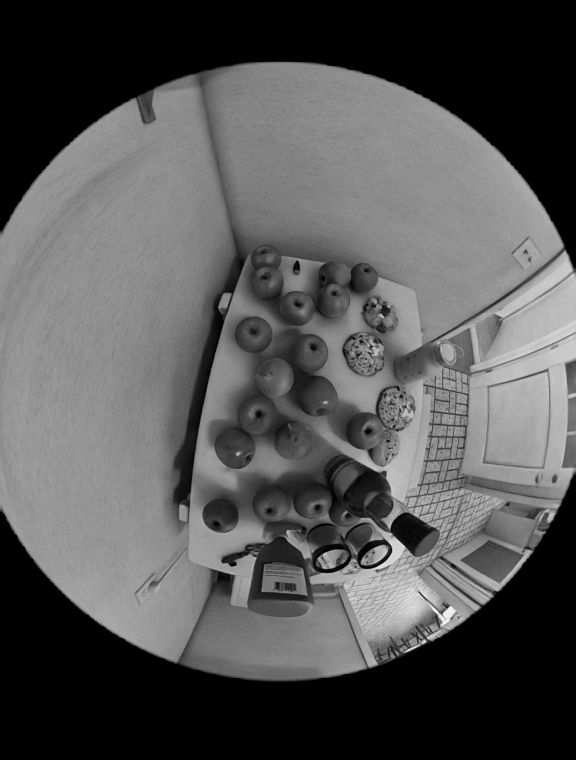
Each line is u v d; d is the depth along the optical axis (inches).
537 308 17.44
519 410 23.89
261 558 8.28
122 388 9.72
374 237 17.61
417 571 33.56
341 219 16.53
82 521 4.46
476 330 49.40
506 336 34.48
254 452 14.14
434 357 11.70
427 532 3.75
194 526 13.85
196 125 4.85
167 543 13.92
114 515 7.50
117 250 6.56
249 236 21.52
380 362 16.78
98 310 6.74
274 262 17.11
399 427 15.65
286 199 15.25
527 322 23.32
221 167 11.20
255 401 13.76
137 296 9.55
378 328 17.69
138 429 11.59
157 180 6.30
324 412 14.58
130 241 7.19
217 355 17.53
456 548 33.30
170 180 7.30
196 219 12.61
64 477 4.34
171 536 15.15
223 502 13.08
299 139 7.84
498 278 12.56
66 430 5.14
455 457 44.82
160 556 11.78
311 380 14.68
